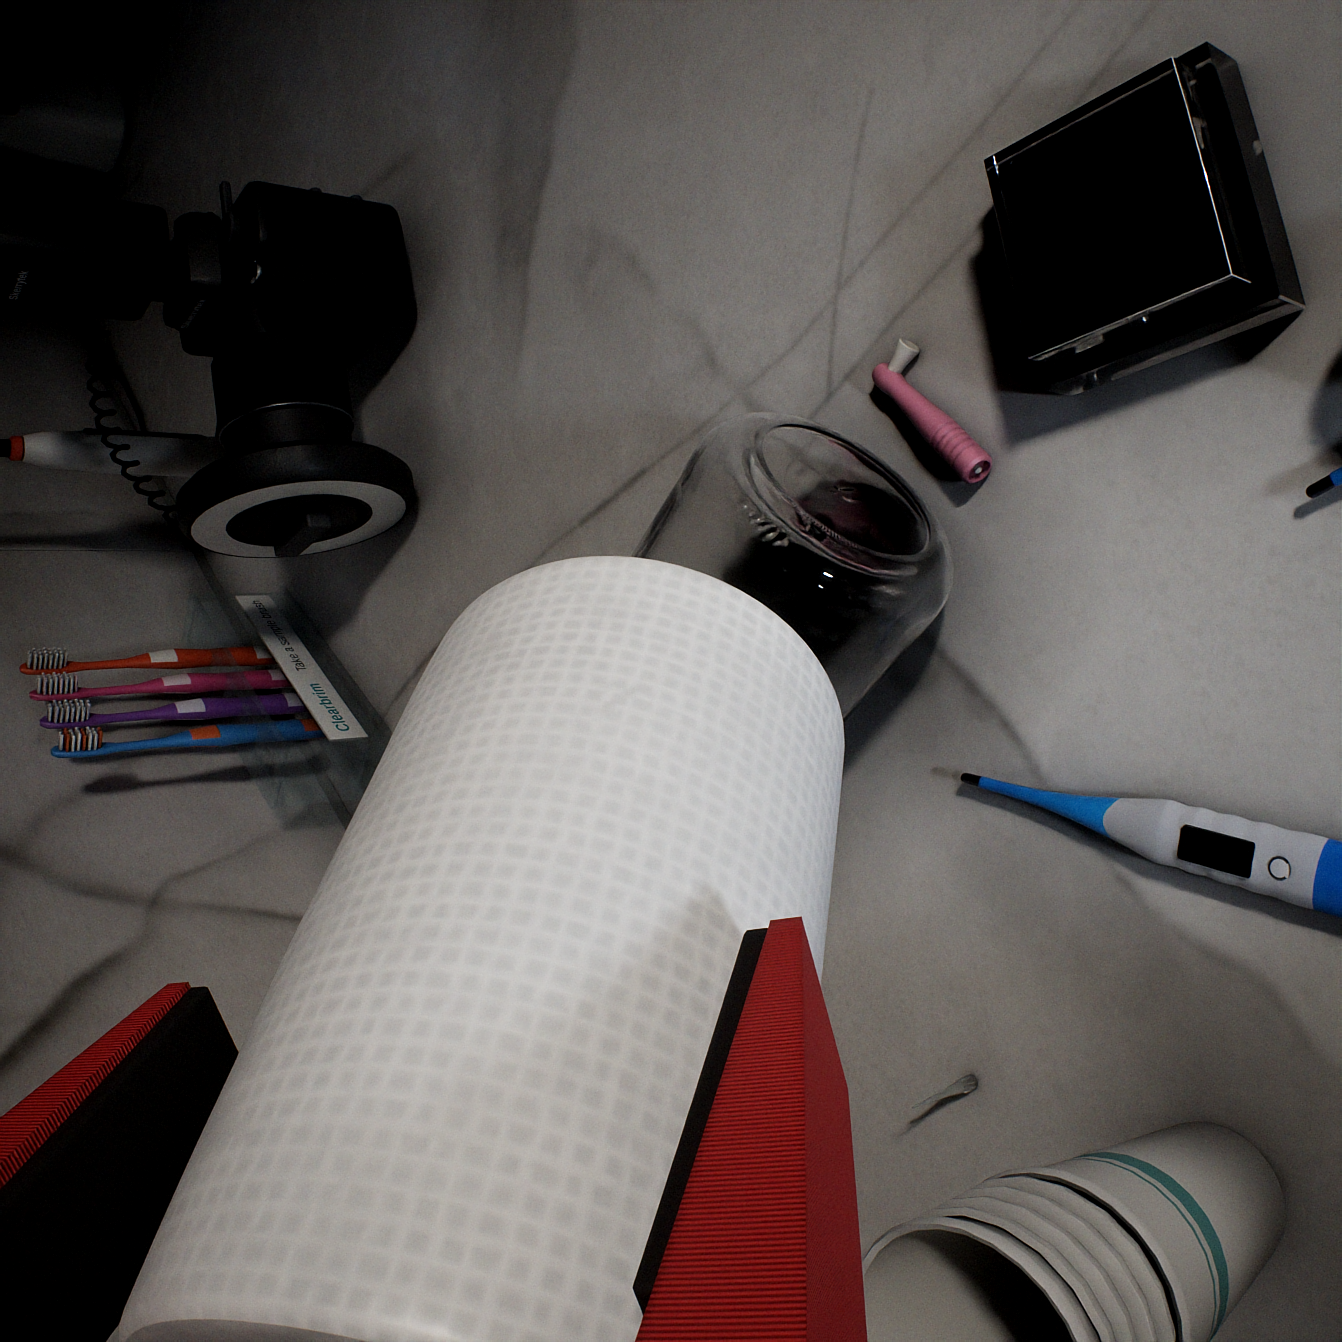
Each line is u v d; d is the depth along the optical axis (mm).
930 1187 424
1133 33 347
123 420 1103
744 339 482
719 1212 57
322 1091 76
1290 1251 322
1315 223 310
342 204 645
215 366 654
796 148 456
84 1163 83
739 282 483
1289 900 315
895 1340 297
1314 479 315
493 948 82
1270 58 315
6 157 1425
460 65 640
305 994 85
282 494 616
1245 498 331
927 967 424
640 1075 78
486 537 633
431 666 120
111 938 627
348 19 742
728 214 486
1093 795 372
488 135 620
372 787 107
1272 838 318
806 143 452
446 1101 73
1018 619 391
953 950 415
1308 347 314
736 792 100
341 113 751
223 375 648
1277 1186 322
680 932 87
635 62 527
